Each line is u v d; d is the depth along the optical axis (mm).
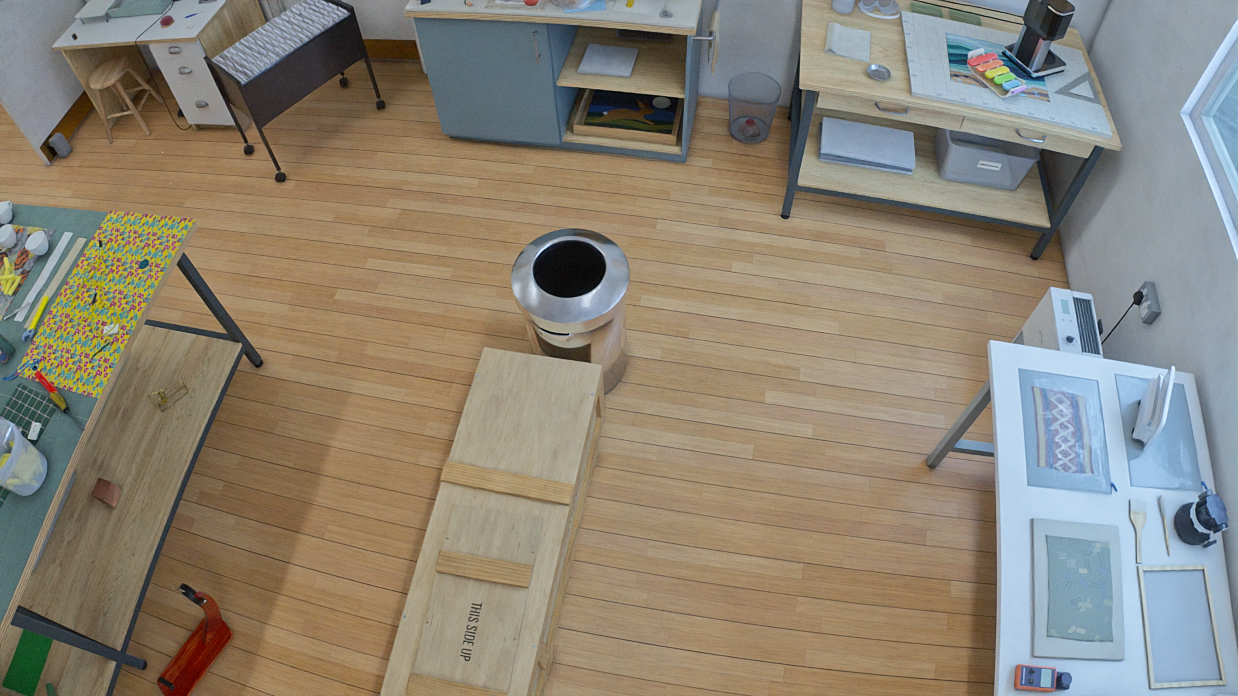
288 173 3849
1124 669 1682
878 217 3578
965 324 3237
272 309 3366
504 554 2330
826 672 2477
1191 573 1805
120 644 2314
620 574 2696
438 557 2306
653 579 2683
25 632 2305
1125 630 1740
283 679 2476
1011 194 3318
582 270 2938
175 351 2994
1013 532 1920
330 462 2950
